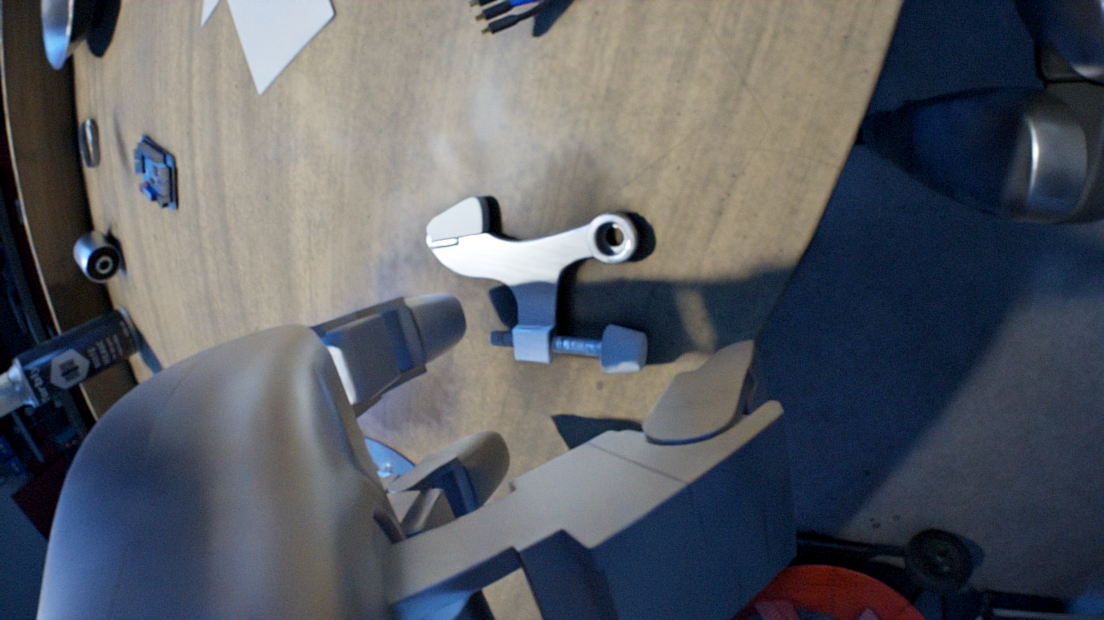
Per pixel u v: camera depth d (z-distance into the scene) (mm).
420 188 176
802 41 101
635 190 140
